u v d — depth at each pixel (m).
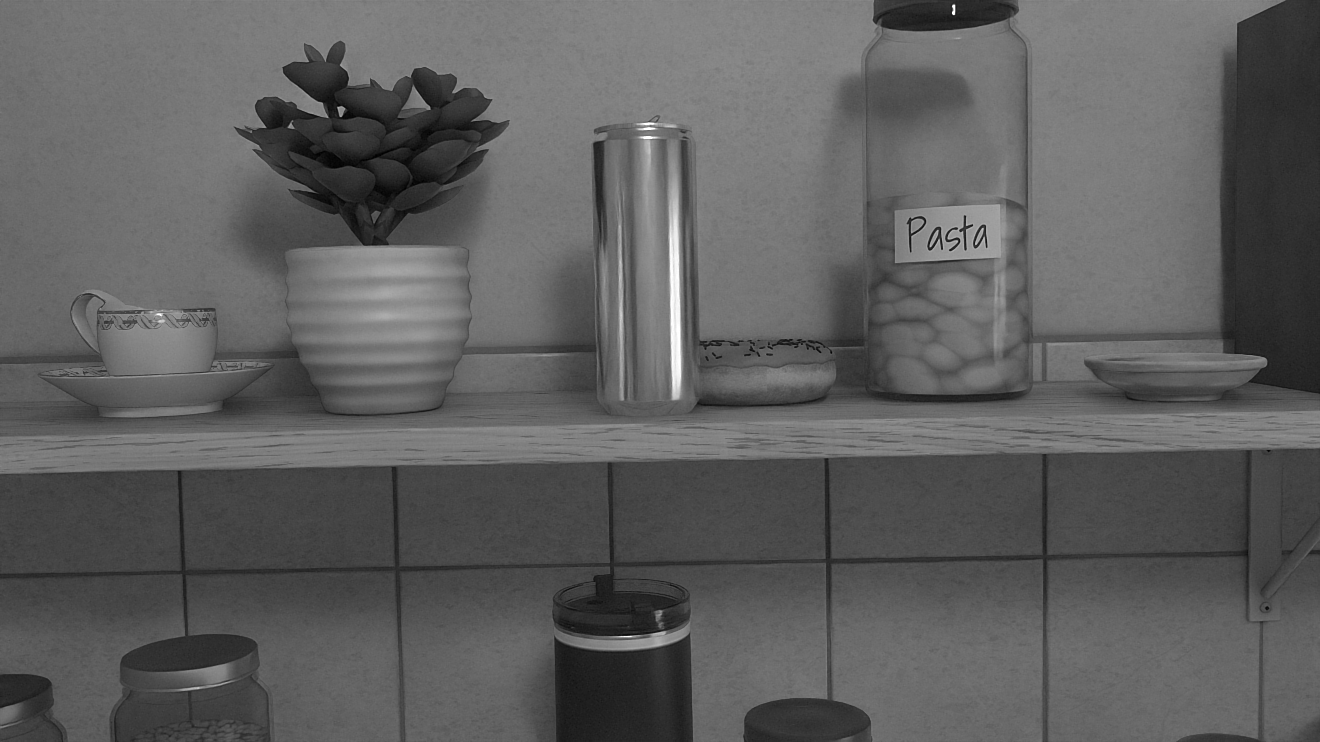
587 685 0.703
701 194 0.849
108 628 0.866
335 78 0.661
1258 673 0.858
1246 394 0.717
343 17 0.845
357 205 0.719
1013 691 0.860
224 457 0.634
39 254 0.858
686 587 0.859
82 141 0.852
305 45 0.675
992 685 0.860
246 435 0.633
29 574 0.867
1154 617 0.856
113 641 0.866
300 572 0.863
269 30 0.846
